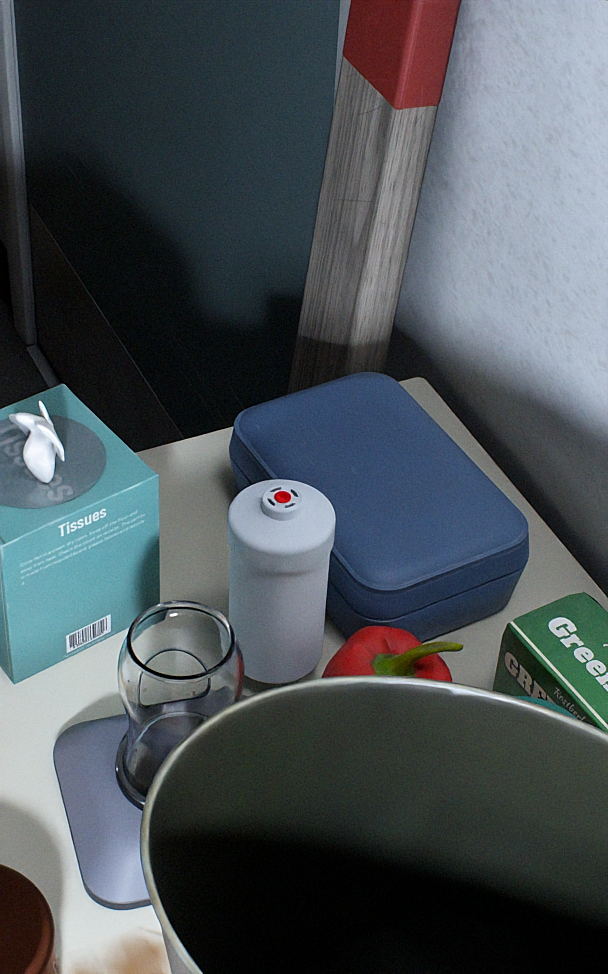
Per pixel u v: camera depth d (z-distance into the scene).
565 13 1.107
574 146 1.137
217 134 1.716
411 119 1.262
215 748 0.744
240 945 0.816
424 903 0.845
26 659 1.134
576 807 0.771
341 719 0.770
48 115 2.238
